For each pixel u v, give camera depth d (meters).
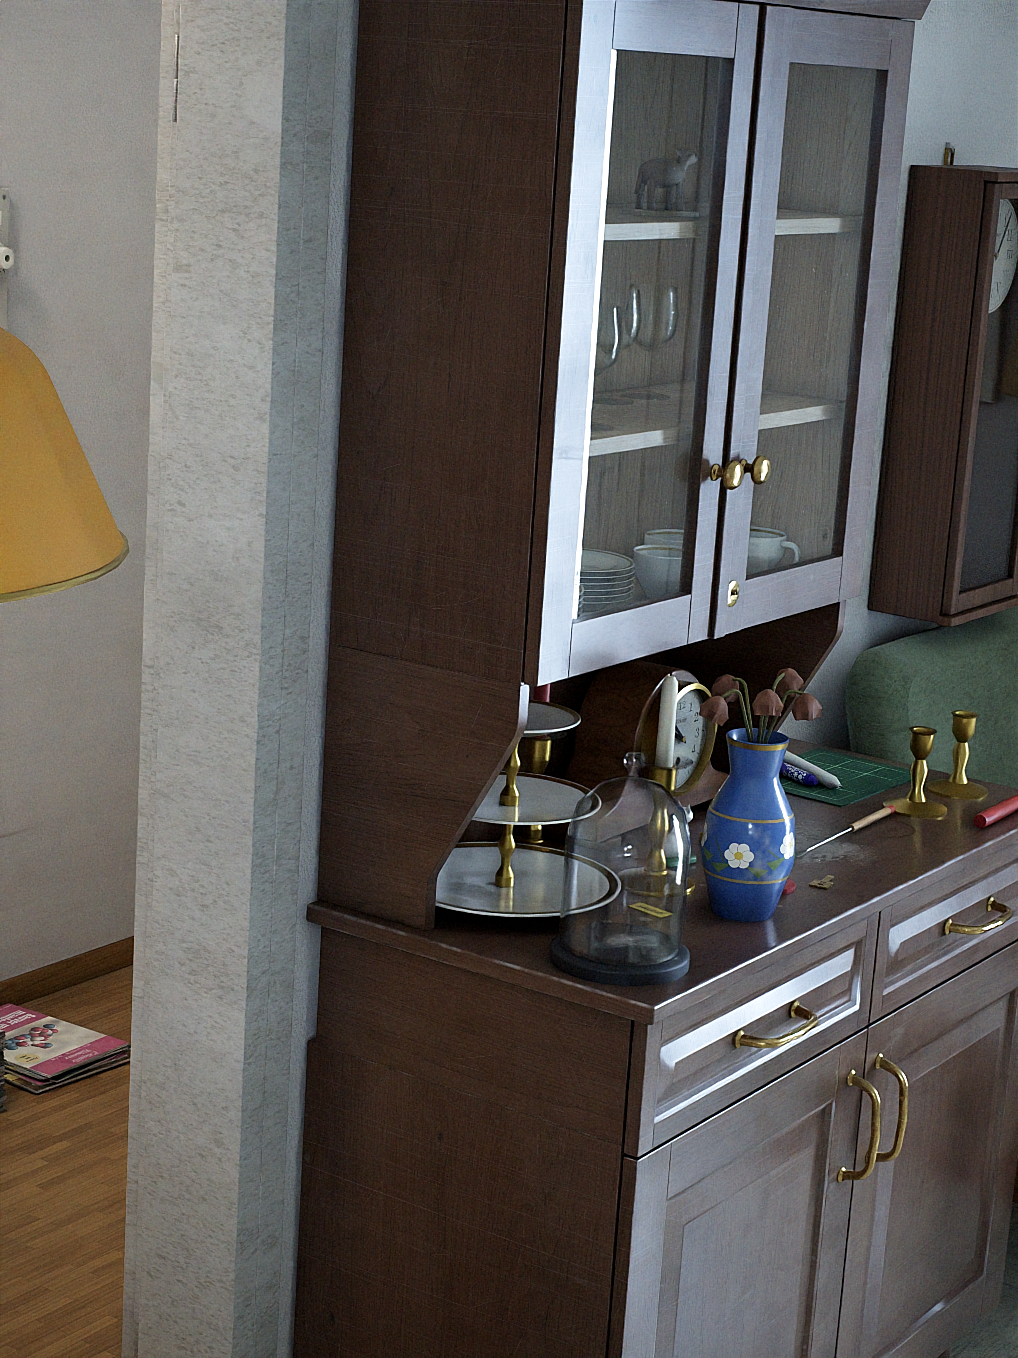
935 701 3.893
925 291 3.844
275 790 2.829
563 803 2.965
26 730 4.838
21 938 4.932
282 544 2.761
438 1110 2.871
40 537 0.986
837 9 2.962
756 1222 2.997
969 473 3.866
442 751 2.794
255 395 2.711
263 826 2.824
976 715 3.527
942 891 3.265
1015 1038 3.570
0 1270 3.888
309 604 2.818
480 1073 2.828
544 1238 2.812
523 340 2.649
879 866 3.191
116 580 4.966
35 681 4.834
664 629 2.908
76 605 4.887
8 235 4.529
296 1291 3.040
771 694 2.861
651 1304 2.814
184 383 2.765
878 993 3.160
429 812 2.818
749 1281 3.011
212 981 2.880
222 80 2.670
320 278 2.731
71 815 4.984
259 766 2.798
